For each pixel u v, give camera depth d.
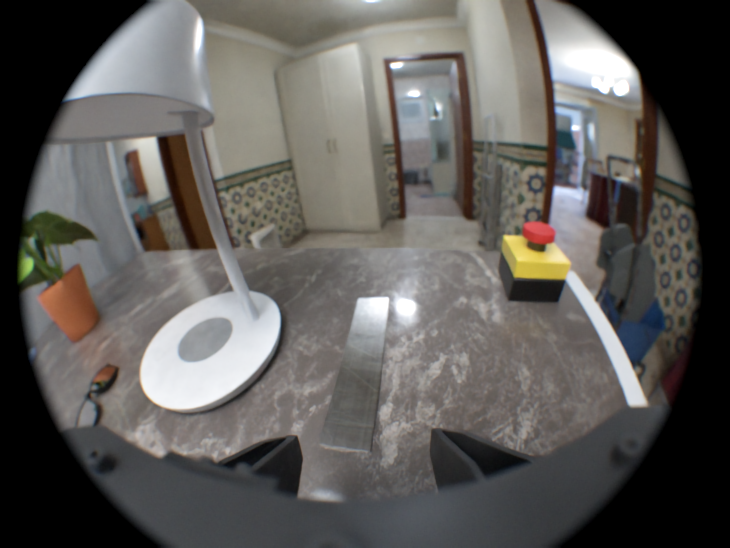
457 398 0.153
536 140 0.925
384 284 0.302
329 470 0.118
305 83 2.019
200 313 0.265
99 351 0.219
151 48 0.059
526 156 0.994
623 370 0.115
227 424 0.149
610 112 2.507
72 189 0.371
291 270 0.372
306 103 2.146
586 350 0.150
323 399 0.169
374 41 1.950
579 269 1.513
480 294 0.255
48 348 0.203
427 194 4.198
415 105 4.482
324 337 0.232
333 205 2.714
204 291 0.350
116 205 0.584
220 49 1.270
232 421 0.152
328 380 0.186
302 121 2.273
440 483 0.058
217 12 0.888
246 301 0.228
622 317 0.531
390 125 2.497
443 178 4.018
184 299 0.335
